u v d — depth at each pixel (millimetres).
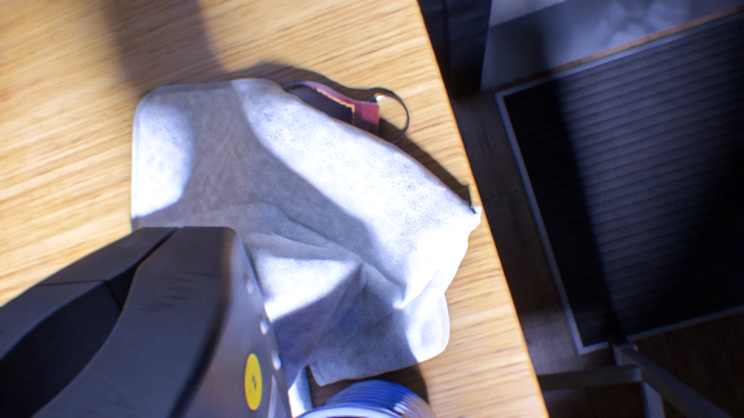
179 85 278
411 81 259
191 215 274
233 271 129
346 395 209
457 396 251
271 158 247
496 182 1091
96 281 128
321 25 268
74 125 290
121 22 287
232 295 120
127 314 114
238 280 128
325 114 246
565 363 1057
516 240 1081
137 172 281
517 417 246
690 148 1025
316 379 258
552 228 1065
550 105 1072
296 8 270
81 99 290
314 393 263
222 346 108
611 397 1041
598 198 1052
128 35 286
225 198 261
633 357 896
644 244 1034
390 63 261
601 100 1056
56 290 125
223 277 125
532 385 245
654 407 838
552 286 1066
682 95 1030
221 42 277
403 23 260
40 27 296
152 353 102
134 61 285
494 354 249
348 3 265
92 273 132
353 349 254
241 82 267
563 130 1067
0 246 297
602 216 1049
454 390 251
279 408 145
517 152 1082
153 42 284
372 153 239
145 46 284
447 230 231
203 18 279
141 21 285
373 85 262
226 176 259
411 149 258
